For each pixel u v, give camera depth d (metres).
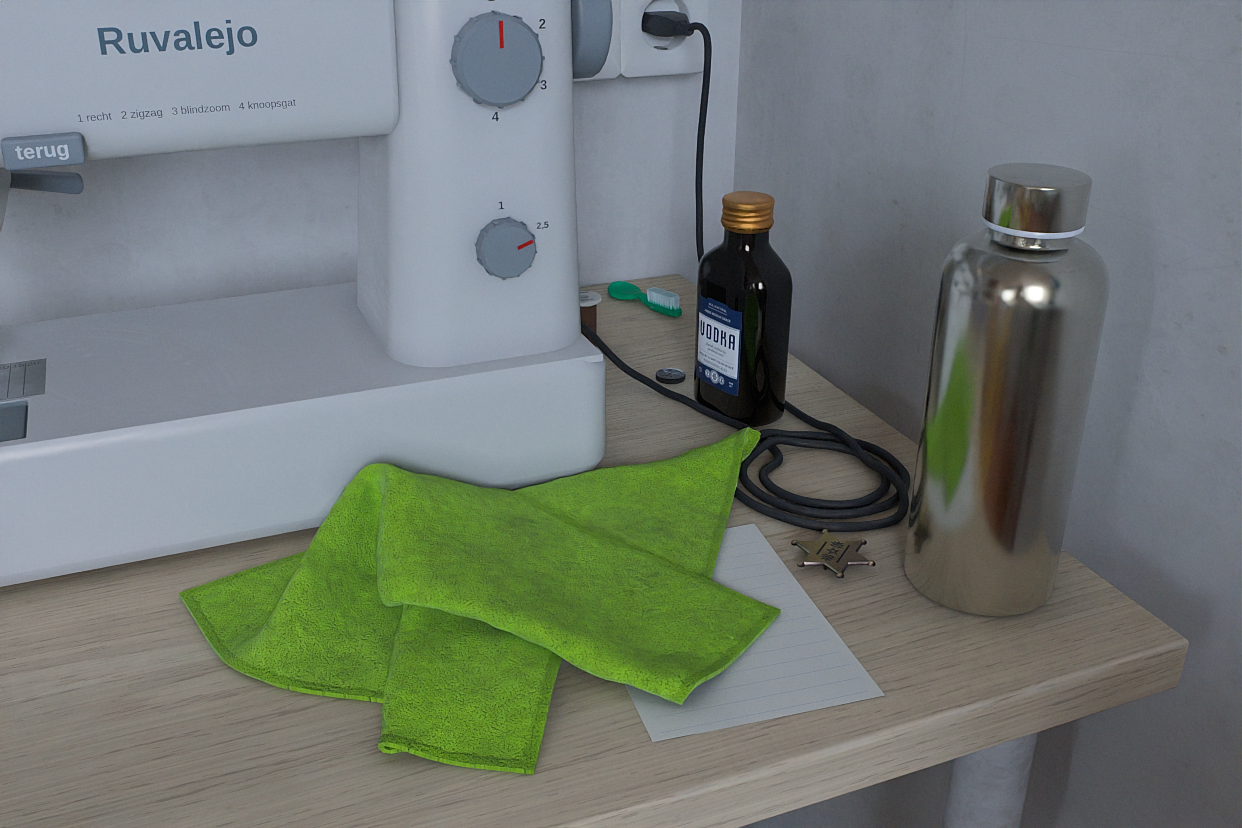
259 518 0.612
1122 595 0.588
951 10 0.719
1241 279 0.558
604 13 0.635
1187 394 0.599
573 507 0.646
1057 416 0.526
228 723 0.499
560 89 0.619
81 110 0.540
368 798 0.460
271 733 0.493
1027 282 0.502
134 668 0.531
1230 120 0.550
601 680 0.527
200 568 0.605
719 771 0.475
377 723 0.500
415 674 0.512
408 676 0.511
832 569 0.598
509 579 0.557
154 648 0.545
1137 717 0.667
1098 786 0.706
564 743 0.490
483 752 0.480
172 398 0.603
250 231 0.875
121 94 0.544
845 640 0.554
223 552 0.618
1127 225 0.618
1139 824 0.679
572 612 0.547
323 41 0.568
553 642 0.524
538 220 0.633
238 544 0.626
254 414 0.593
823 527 0.639
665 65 0.903
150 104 0.551
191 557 0.614
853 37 0.818
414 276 0.626
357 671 0.527
